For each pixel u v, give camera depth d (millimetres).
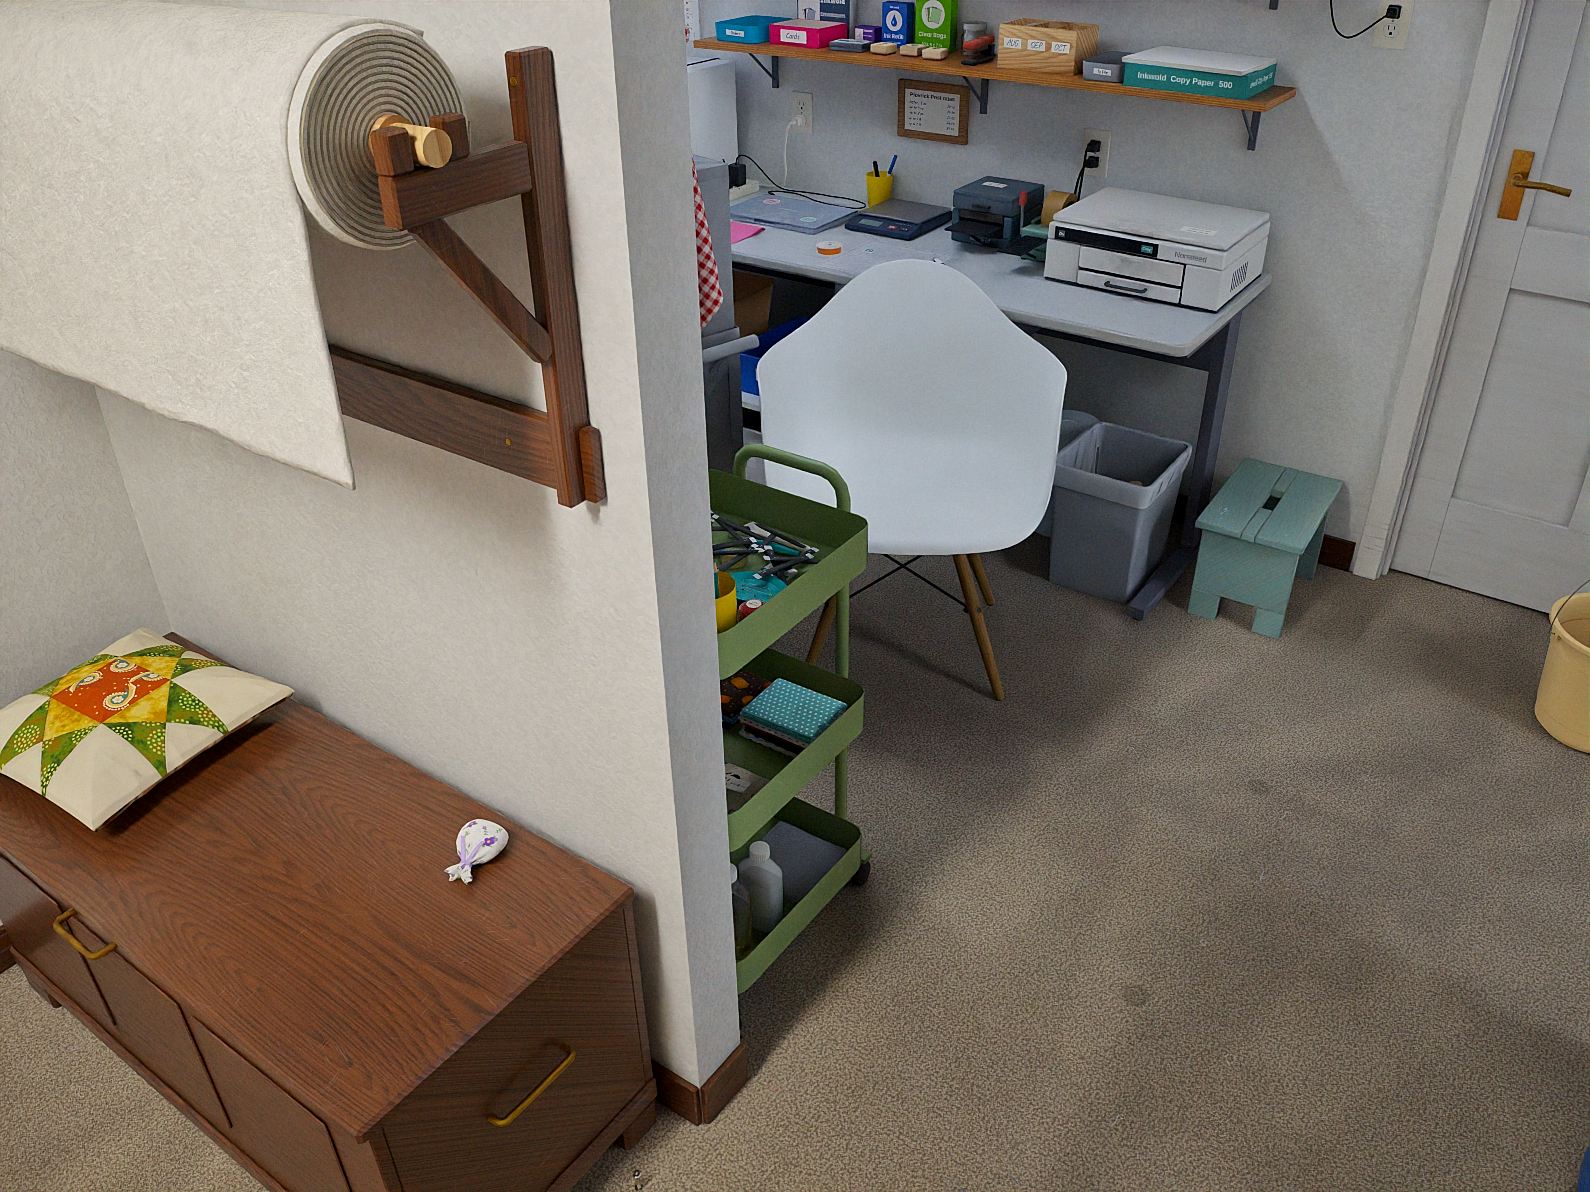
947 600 3146
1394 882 2305
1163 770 2587
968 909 2268
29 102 1219
